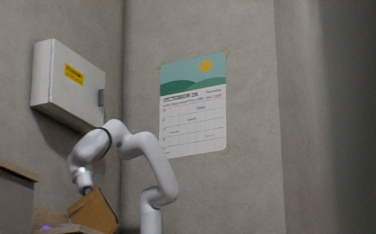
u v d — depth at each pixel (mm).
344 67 175
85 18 3390
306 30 3690
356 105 166
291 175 3166
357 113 165
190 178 3260
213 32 3436
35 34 3055
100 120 3177
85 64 3153
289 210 3077
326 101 191
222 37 3406
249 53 3320
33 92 2957
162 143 3374
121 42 3623
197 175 3250
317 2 203
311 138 3473
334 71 182
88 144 2839
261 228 3049
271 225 3034
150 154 2953
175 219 3232
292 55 3444
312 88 3613
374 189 155
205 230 3155
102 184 3280
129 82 3557
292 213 3100
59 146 3064
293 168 3201
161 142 3378
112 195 3332
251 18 3370
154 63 3527
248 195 3118
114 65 3533
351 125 169
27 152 2885
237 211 3117
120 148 3033
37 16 3088
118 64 3565
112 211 2701
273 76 3234
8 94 2849
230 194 3155
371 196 156
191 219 3199
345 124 172
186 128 3343
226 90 3314
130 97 3528
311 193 3342
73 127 3138
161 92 3459
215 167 3223
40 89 2946
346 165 171
